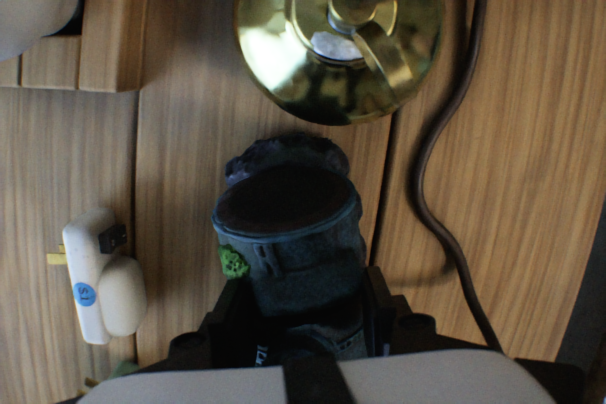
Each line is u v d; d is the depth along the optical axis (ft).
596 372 0.840
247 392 0.280
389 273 0.783
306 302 0.503
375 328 0.438
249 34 0.522
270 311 0.507
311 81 0.519
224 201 0.599
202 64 0.711
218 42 0.701
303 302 0.503
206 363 0.376
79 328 0.840
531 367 0.343
